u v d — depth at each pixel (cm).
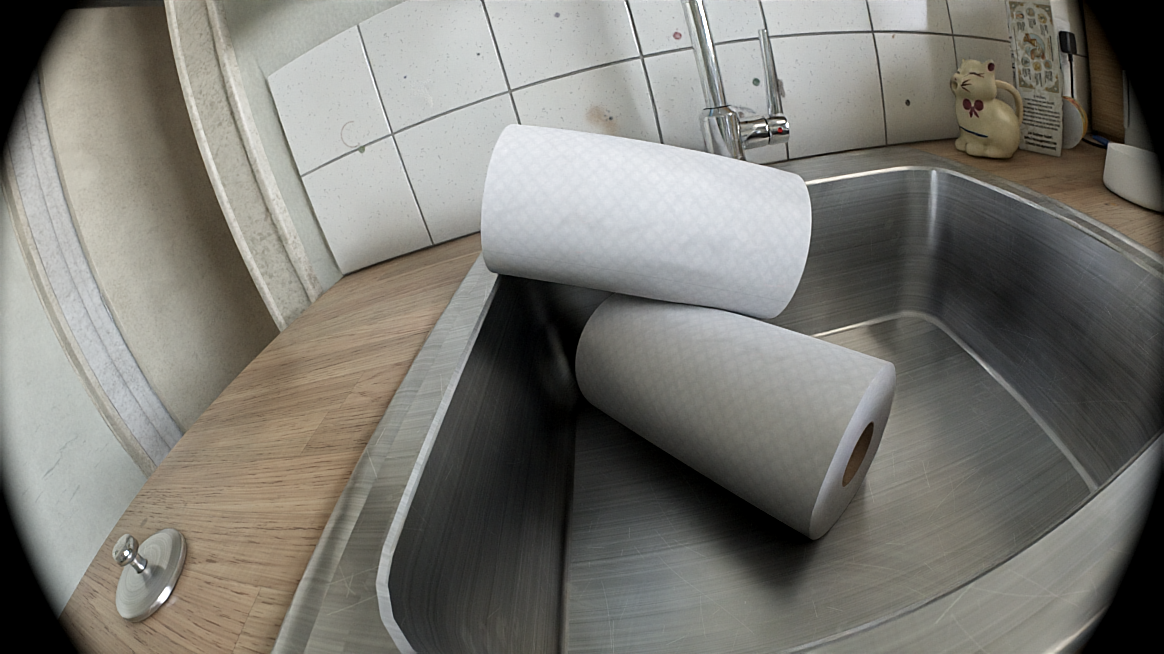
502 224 29.7
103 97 68.0
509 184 28.8
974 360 32.8
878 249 40.3
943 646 6.0
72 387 66.4
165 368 95.2
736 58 42.2
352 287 48.9
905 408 32.0
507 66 43.4
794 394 22.9
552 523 30.6
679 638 22.5
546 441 35.2
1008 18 27.5
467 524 19.6
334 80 43.3
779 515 23.5
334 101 44.6
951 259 35.7
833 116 44.5
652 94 44.8
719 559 26.7
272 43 40.7
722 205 28.1
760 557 25.8
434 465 18.7
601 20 40.8
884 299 42.7
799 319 44.2
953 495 23.2
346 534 14.6
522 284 40.5
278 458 20.8
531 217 29.2
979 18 34.1
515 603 21.0
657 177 28.5
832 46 40.2
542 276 33.4
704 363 28.0
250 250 53.0
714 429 26.1
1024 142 34.1
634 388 32.1
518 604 21.3
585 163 28.8
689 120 46.0
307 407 25.3
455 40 41.8
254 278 54.4
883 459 28.7
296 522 16.0
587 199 28.6
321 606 11.7
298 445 21.6
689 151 30.6
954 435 27.3
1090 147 31.5
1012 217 25.3
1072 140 30.9
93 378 70.1
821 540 25.2
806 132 45.7
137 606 10.5
